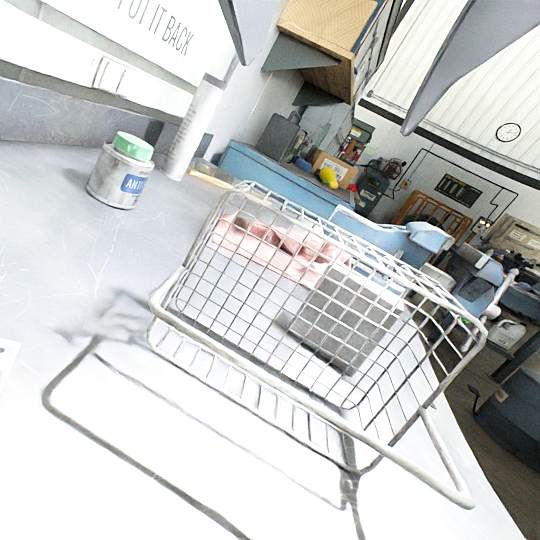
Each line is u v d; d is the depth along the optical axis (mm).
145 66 847
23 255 343
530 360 5241
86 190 551
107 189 532
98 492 198
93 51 635
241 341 389
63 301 314
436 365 3329
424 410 270
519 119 8535
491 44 86
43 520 179
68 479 196
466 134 8857
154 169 855
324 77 1831
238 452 262
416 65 8949
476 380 3486
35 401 224
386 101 9275
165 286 248
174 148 834
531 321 8879
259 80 1547
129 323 329
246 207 966
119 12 659
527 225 8748
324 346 441
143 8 705
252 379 339
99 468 208
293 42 1426
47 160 583
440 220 8592
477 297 850
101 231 457
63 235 407
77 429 221
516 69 8446
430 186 9248
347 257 773
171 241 533
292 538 229
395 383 476
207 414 279
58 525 180
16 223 384
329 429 332
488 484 386
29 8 547
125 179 529
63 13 569
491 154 8768
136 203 575
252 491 241
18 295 295
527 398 2542
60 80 662
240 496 234
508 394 2624
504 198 8817
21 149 572
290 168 1501
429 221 8855
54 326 284
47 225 410
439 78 99
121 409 248
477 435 2546
